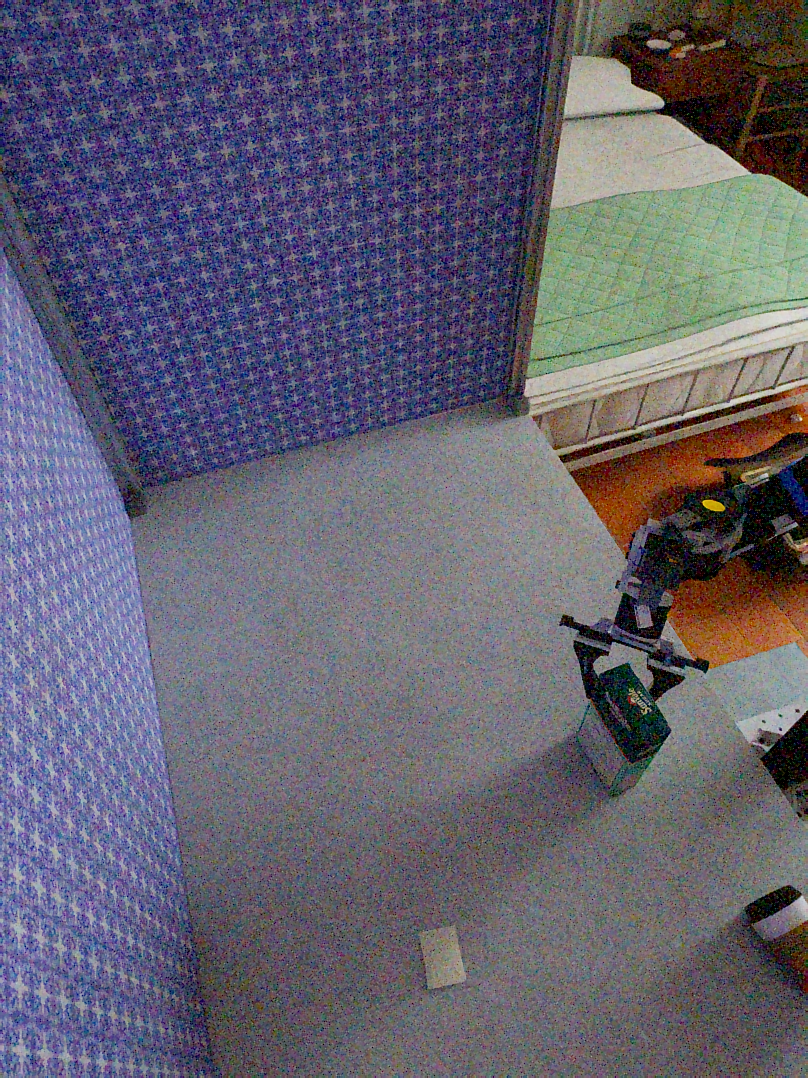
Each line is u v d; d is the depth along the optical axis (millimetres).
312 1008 787
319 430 1290
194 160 890
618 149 2603
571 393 1844
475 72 922
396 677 1027
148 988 625
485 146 1000
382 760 954
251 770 949
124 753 764
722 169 2480
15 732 501
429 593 1113
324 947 822
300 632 1075
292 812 915
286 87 863
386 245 1063
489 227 1097
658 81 3004
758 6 3266
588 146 2605
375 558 1156
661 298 2028
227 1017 783
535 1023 775
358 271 1079
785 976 797
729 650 1944
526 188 1066
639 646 854
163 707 1005
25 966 420
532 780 935
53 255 918
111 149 851
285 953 819
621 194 2344
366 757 957
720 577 2089
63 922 490
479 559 1151
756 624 1992
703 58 2998
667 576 769
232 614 1096
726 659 1928
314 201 978
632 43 3111
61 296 960
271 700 1009
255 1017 782
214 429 1210
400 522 1200
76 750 616
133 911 645
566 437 1959
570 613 1087
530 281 1170
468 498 1230
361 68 875
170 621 1090
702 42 3105
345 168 959
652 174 2502
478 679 1023
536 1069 750
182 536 1190
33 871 467
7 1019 384
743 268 2085
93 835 598
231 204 944
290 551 1167
